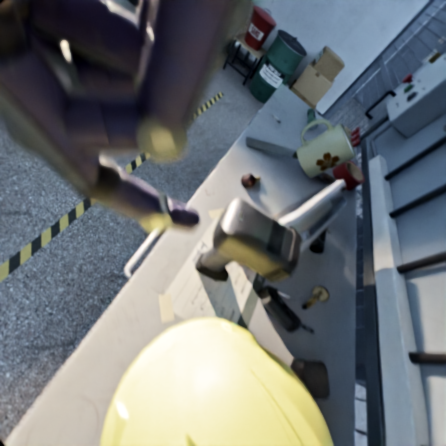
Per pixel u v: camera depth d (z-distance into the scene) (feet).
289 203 1.817
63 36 0.281
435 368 1.055
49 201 3.533
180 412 0.525
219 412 0.512
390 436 0.961
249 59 10.096
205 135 6.112
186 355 0.675
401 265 1.423
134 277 1.014
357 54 7.930
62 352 2.802
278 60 7.351
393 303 1.293
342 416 1.173
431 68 2.201
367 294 1.595
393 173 2.044
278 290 1.360
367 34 7.491
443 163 1.729
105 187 0.329
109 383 0.807
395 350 1.141
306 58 8.559
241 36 7.851
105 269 3.461
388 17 7.050
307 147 1.872
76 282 3.206
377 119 3.385
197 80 0.232
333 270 1.690
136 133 0.267
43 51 0.292
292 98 2.906
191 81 0.230
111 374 0.821
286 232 0.836
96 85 0.335
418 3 6.597
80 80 0.324
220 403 0.526
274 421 0.516
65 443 0.695
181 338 0.803
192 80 0.230
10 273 2.920
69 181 0.299
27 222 3.266
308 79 7.945
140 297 0.987
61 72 0.311
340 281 1.669
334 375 1.266
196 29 0.194
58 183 3.724
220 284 1.198
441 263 1.258
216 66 0.232
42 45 0.288
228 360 0.629
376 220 1.823
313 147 1.836
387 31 7.271
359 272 6.505
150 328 0.949
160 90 0.233
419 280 1.356
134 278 1.012
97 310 3.170
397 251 1.558
